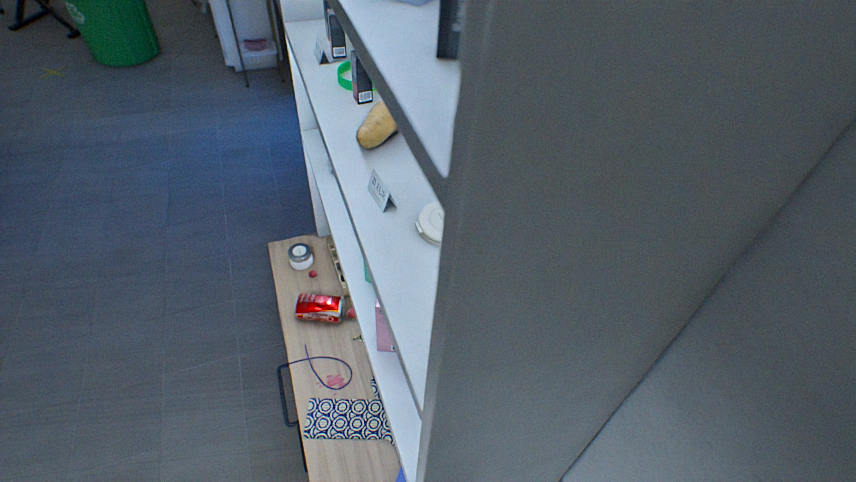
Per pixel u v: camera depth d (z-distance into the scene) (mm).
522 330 324
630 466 590
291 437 1794
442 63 308
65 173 2783
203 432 1791
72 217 2538
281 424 1826
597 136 211
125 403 1855
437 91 282
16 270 2279
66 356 1981
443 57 309
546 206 234
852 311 314
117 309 2151
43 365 1950
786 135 265
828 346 333
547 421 503
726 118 235
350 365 1155
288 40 950
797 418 367
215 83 3580
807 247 331
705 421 455
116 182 2750
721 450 445
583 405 508
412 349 461
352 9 363
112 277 2274
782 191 313
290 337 1201
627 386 516
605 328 375
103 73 3603
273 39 3593
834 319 325
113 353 2000
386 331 711
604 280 314
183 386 1913
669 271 341
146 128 3136
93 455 1720
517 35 161
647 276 333
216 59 3844
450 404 373
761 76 221
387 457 1009
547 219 242
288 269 1354
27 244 2394
